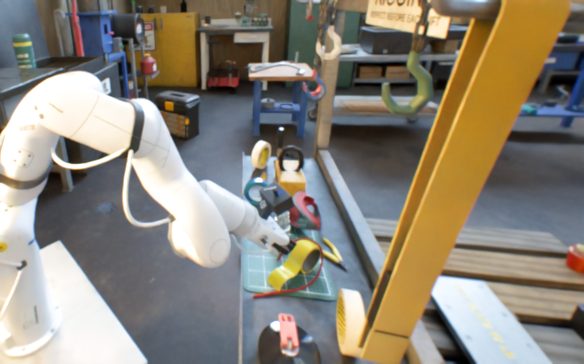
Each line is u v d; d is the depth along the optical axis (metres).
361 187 2.247
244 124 3.457
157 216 2.029
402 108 0.501
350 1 0.987
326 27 1.134
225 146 2.959
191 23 4.675
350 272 0.817
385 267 0.442
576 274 1.363
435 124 0.368
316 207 1.045
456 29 2.562
